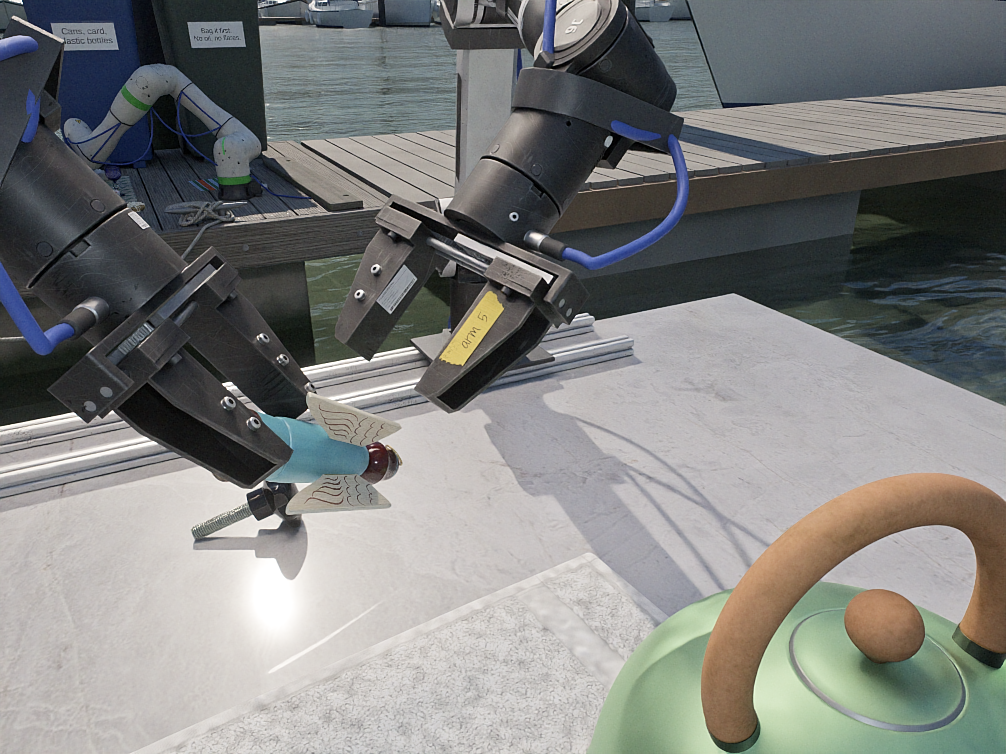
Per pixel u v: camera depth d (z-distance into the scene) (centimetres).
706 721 32.5
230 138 331.9
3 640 54.8
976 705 32.5
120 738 47.3
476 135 78.3
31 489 71.4
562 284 40.7
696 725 34.0
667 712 35.3
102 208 35.1
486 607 56.6
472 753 45.6
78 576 60.8
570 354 93.5
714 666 30.8
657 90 46.5
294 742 46.4
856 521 29.3
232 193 337.5
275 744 46.3
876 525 29.3
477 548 63.4
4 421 303.4
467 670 51.3
